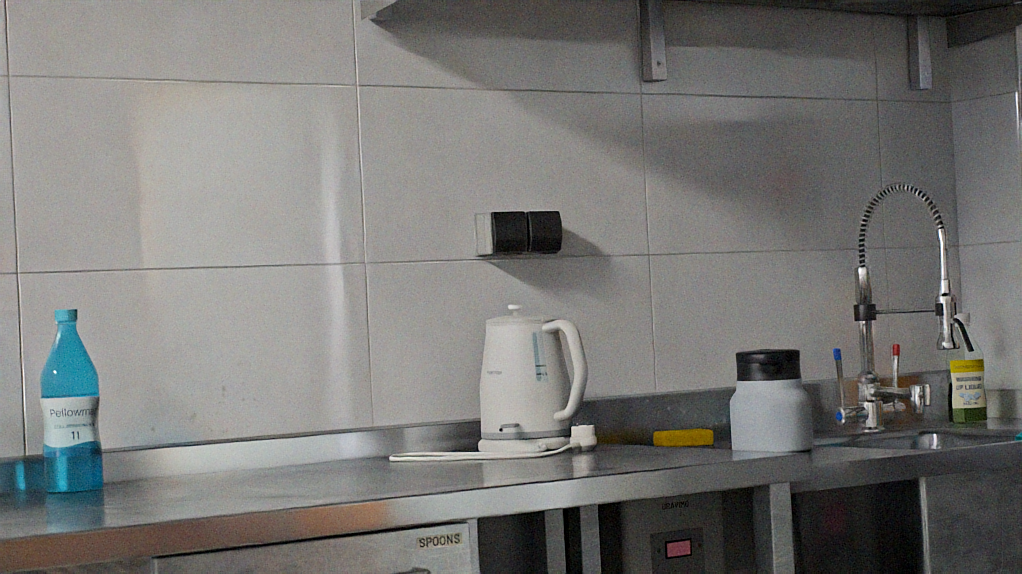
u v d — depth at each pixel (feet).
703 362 11.949
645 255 11.743
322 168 10.554
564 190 11.429
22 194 9.626
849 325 12.626
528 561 11.180
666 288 11.816
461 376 10.985
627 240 11.668
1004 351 12.886
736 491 9.844
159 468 9.838
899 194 12.923
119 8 9.949
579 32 11.537
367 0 10.527
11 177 9.600
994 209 12.919
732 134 12.152
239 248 10.262
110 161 9.887
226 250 10.220
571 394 10.264
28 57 9.674
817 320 12.476
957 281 13.187
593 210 11.539
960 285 13.201
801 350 12.390
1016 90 12.721
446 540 8.244
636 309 11.682
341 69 10.645
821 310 12.498
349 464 10.082
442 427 10.769
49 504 8.534
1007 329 12.858
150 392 9.953
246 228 10.289
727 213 12.103
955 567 10.402
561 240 11.143
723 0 11.873
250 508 7.858
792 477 9.249
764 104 12.307
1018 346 12.782
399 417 10.753
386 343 10.727
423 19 10.945
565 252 11.415
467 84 11.088
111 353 9.846
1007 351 12.864
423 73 10.930
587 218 11.513
